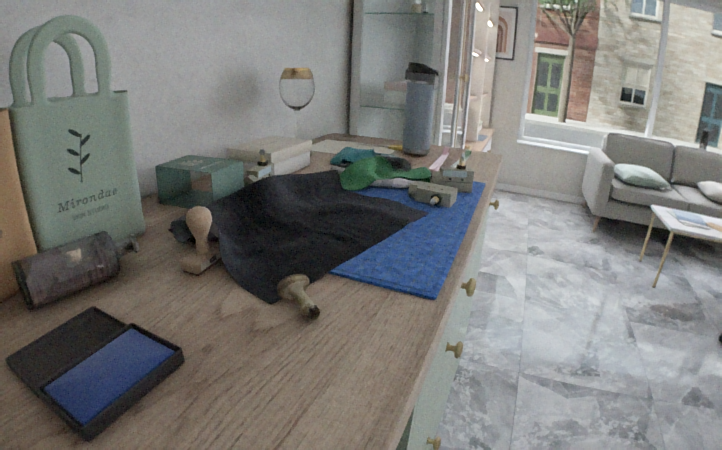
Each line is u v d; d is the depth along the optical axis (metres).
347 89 1.476
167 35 0.677
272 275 0.458
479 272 2.313
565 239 2.825
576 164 3.570
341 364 0.328
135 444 0.228
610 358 1.569
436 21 1.260
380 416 0.276
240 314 0.385
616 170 2.941
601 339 1.701
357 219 0.624
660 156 2.988
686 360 1.508
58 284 0.355
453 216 0.661
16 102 0.401
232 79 0.884
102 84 0.436
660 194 2.639
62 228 0.428
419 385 0.321
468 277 0.921
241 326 0.367
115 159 0.480
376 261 0.500
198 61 0.770
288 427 0.261
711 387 1.323
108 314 0.348
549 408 1.323
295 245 0.521
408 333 0.372
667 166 2.982
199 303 0.397
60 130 0.400
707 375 1.396
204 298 0.406
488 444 1.185
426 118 1.058
